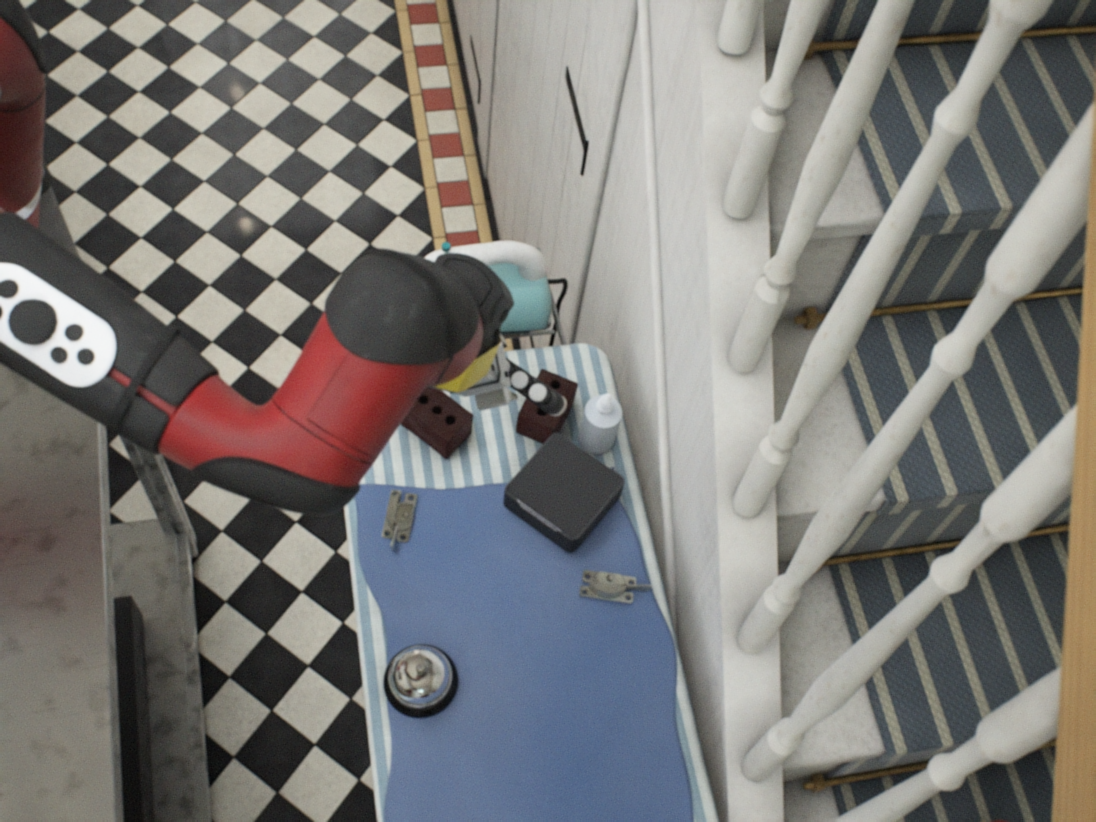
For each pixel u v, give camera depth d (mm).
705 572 1377
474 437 1539
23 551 1425
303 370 828
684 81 1252
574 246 1913
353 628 2301
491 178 2801
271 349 2592
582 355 1616
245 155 2850
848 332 956
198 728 2047
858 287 912
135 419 816
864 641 972
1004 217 1286
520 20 2194
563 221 2001
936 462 1356
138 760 1905
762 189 1194
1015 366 1432
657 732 1370
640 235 1499
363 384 817
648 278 1484
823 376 1012
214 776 2143
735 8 1102
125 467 2425
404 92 2998
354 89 2984
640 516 1505
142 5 3063
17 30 902
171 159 2828
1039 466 688
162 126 2872
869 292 911
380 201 2817
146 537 2197
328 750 2183
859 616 1484
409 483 1499
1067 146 630
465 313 859
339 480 835
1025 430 1388
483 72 2710
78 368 809
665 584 1524
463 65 3057
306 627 2294
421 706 1337
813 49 1351
